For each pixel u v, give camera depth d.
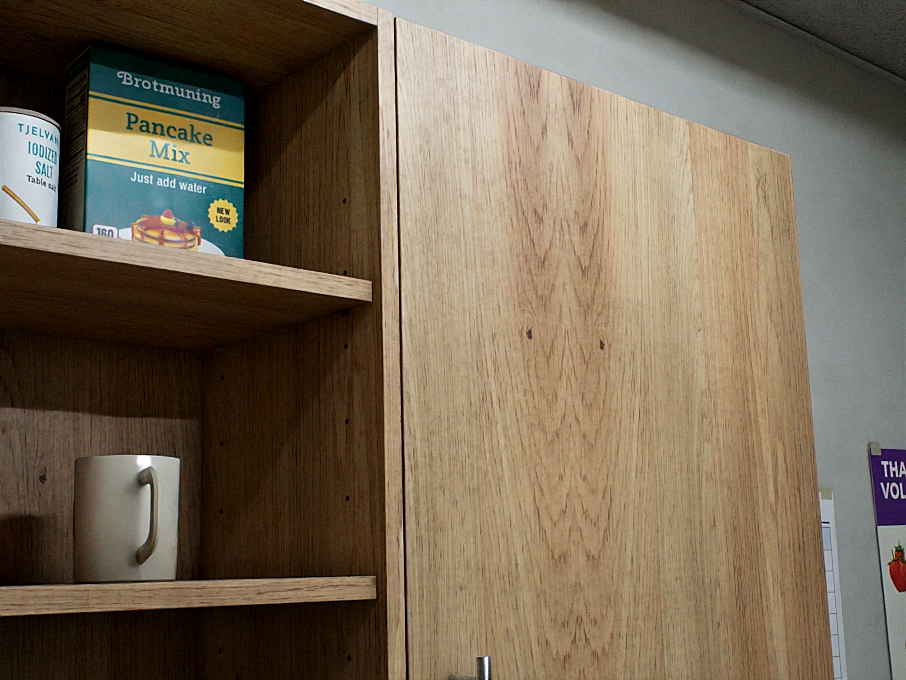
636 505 1.166
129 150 1.048
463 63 1.105
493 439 1.055
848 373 2.083
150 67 1.075
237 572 1.117
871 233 2.214
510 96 1.140
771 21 2.079
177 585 0.847
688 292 1.276
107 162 1.035
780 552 1.311
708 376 1.276
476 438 1.041
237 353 1.158
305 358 1.071
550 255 1.142
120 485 0.922
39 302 0.974
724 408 1.286
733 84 1.989
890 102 2.346
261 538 1.093
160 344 1.164
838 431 2.032
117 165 1.040
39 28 1.029
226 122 1.113
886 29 2.130
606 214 1.207
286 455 1.077
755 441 1.313
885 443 2.127
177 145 1.077
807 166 2.102
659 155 1.281
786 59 2.113
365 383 1.002
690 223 1.298
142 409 1.156
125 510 0.920
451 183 1.071
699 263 1.297
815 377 2.011
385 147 1.026
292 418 1.077
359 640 0.971
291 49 1.084
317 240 1.077
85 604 0.801
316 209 1.083
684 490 1.219
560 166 1.172
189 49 1.078
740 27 2.031
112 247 0.855
